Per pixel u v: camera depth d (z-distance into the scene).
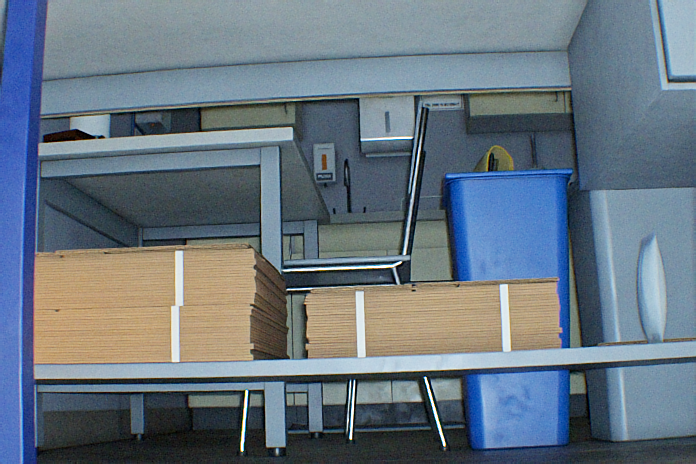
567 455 1.710
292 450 2.294
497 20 1.812
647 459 1.483
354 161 4.728
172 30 1.814
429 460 1.782
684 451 1.586
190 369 1.481
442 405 3.982
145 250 1.513
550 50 1.978
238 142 2.136
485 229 2.064
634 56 1.396
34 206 1.068
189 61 1.991
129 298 1.507
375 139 4.604
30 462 1.011
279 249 2.129
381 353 1.519
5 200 1.040
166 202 2.743
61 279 1.518
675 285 2.020
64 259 1.523
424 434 2.986
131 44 1.874
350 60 2.007
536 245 2.050
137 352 1.488
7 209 1.038
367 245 4.055
